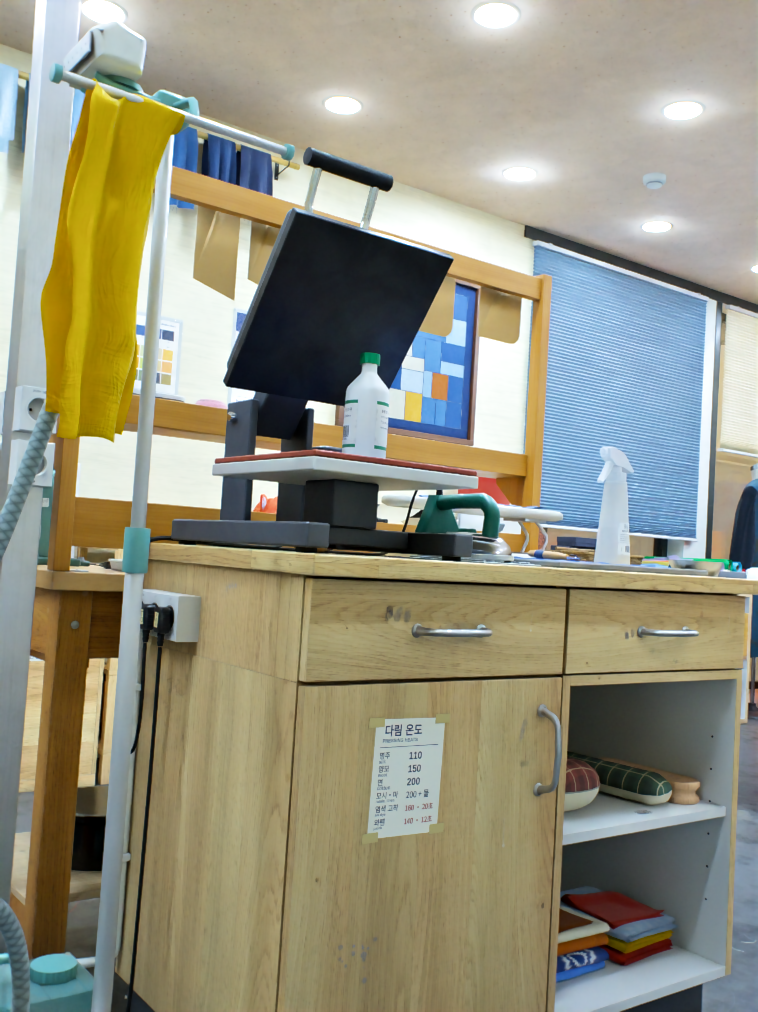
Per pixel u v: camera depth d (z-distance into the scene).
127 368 1.224
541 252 5.323
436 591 1.490
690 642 1.859
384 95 3.895
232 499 1.797
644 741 2.114
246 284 4.286
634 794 1.918
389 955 1.433
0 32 3.595
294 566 1.375
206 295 4.172
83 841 1.958
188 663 1.637
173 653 1.686
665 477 5.951
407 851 1.454
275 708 1.404
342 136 4.302
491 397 5.144
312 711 1.357
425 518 1.766
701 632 1.879
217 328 4.202
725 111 3.858
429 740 1.480
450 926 1.503
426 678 1.504
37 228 1.683
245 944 1.418
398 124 4.148
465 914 1.521
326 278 1.608
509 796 1.578
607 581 1.691
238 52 3.628
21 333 1.666
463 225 5.035
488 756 1.551
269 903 1.375
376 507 1.622
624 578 1.717
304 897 1.348
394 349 1.765
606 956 1.848
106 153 1.176
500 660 1.568
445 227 4.963
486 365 5.124
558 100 3.848
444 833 1.497
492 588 1.558
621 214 5.042
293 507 1.854
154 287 1.330
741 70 3.540
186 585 1.667
